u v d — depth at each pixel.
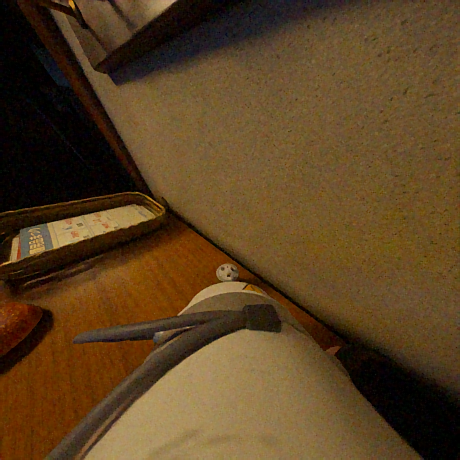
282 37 0.065
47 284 0.200
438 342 0.109
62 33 0.200
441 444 0.070
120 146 0.337
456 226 0.065
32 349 0.143
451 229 0.067
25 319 0.150
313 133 0.080
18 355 0.138
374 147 0.067
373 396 0.082
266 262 0.222
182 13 0.076
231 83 0.092
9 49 0.605
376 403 0.080
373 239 0.094
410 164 0.063
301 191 0.107
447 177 0.059
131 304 0.188
